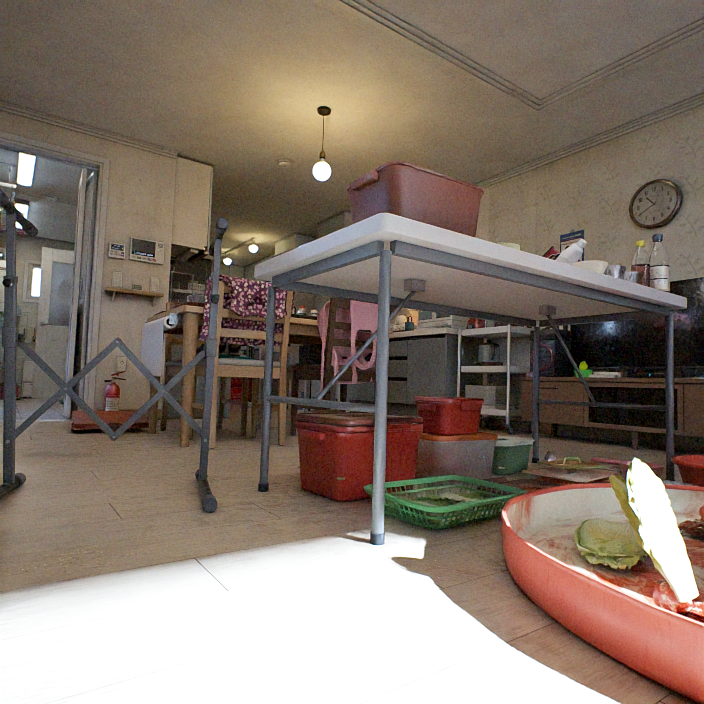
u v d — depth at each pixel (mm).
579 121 3605
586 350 3612
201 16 2684
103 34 2852
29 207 5886
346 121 3712
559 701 575
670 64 2948
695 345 3044
